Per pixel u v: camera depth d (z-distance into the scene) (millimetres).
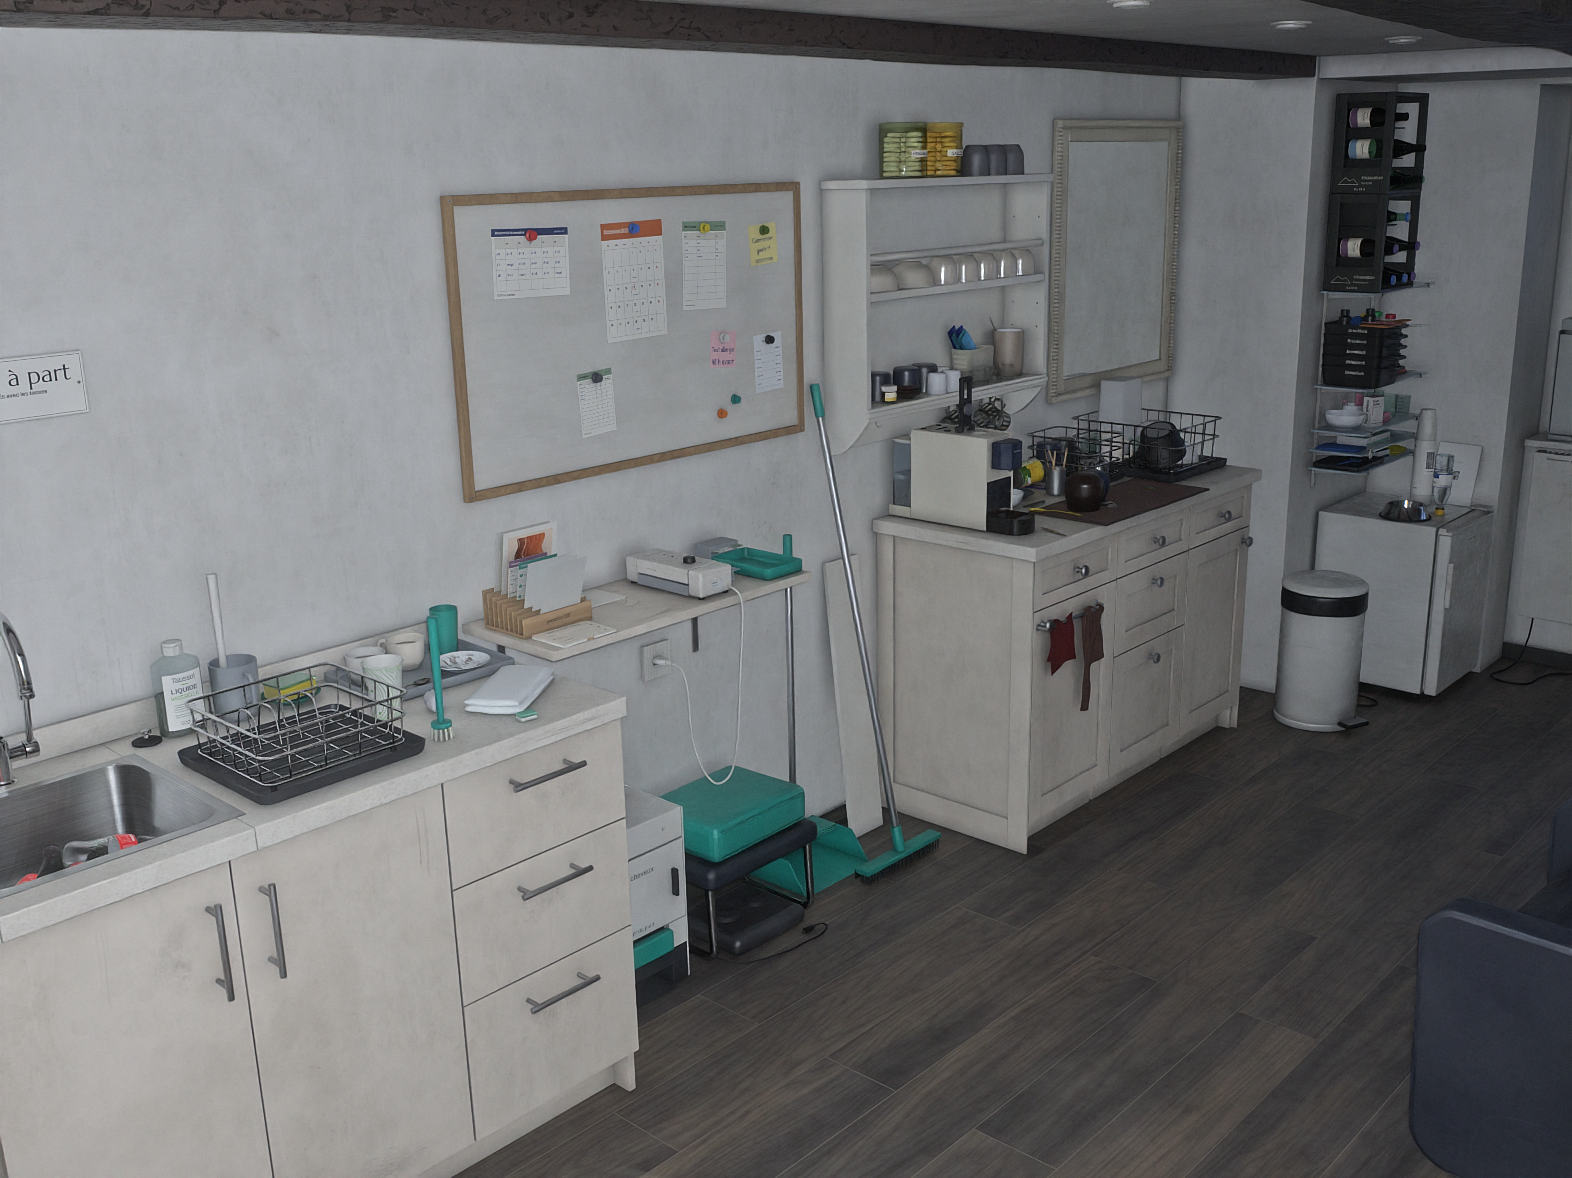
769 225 3853
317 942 2563
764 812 3776
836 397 4110
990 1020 3472
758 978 3674
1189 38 4061
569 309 3426
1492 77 5015
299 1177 2616
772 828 3815
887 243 4218
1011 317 4672
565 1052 3044
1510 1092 2703
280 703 2793
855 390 4059
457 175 3162
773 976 3682
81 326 2646
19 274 2555
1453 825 4407
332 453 3057
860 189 3902
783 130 3849
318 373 3003
